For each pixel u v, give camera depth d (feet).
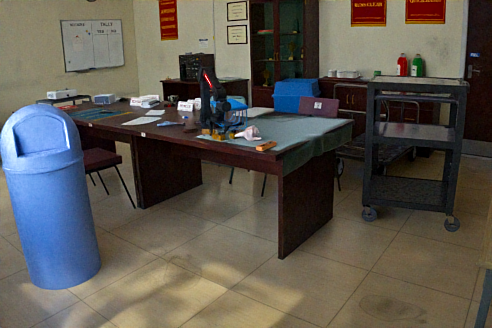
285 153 6.993
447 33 14.022
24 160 6.230
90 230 7.377
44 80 20.442
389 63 15.718
